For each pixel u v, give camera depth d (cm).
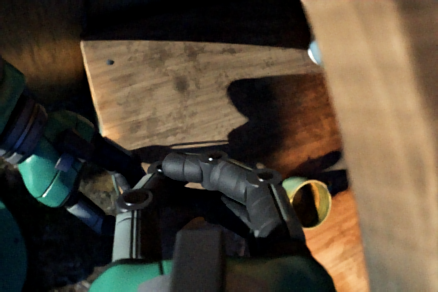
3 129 25.0
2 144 26.6
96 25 49.6
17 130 26.8
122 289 11.0
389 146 5.6
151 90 47.1
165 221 48.0
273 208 15.2
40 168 29.0
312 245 56.4
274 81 53.5
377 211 6.3
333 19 5.9
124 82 45.8
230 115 51.1
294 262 11.6
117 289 11.0
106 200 126.8
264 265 11.6
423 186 5.1
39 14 36.7
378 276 6.7
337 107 6.6
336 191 57.9
